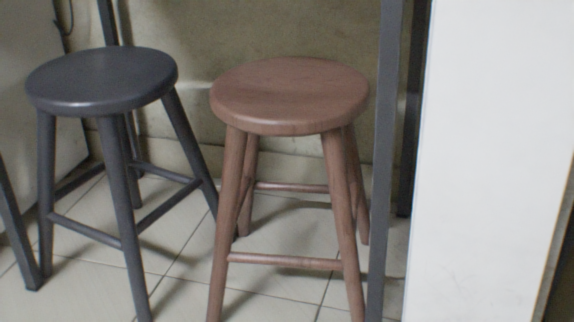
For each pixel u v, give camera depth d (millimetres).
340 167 939
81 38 1458
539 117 641
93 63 1102
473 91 648
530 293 762
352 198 1129
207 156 1520
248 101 938
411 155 1287
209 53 1375
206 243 1321
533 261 736
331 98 937
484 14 603
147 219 1095
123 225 1044
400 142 1350
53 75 1056
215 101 942
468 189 711
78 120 1538
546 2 581
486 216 723
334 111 894
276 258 1030
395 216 1383
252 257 1035
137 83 1012
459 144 685
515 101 640
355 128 1365
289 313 1132
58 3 1425
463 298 798
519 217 710
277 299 1165
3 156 1294
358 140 1379
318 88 974
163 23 1370
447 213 737
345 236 982
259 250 1294
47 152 1098
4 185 1078
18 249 1149
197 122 1486
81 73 1063
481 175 697
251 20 1303
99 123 986
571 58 601
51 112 972
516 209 706
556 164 663
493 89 640
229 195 987
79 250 1315
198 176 1208
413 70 1188
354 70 1026
